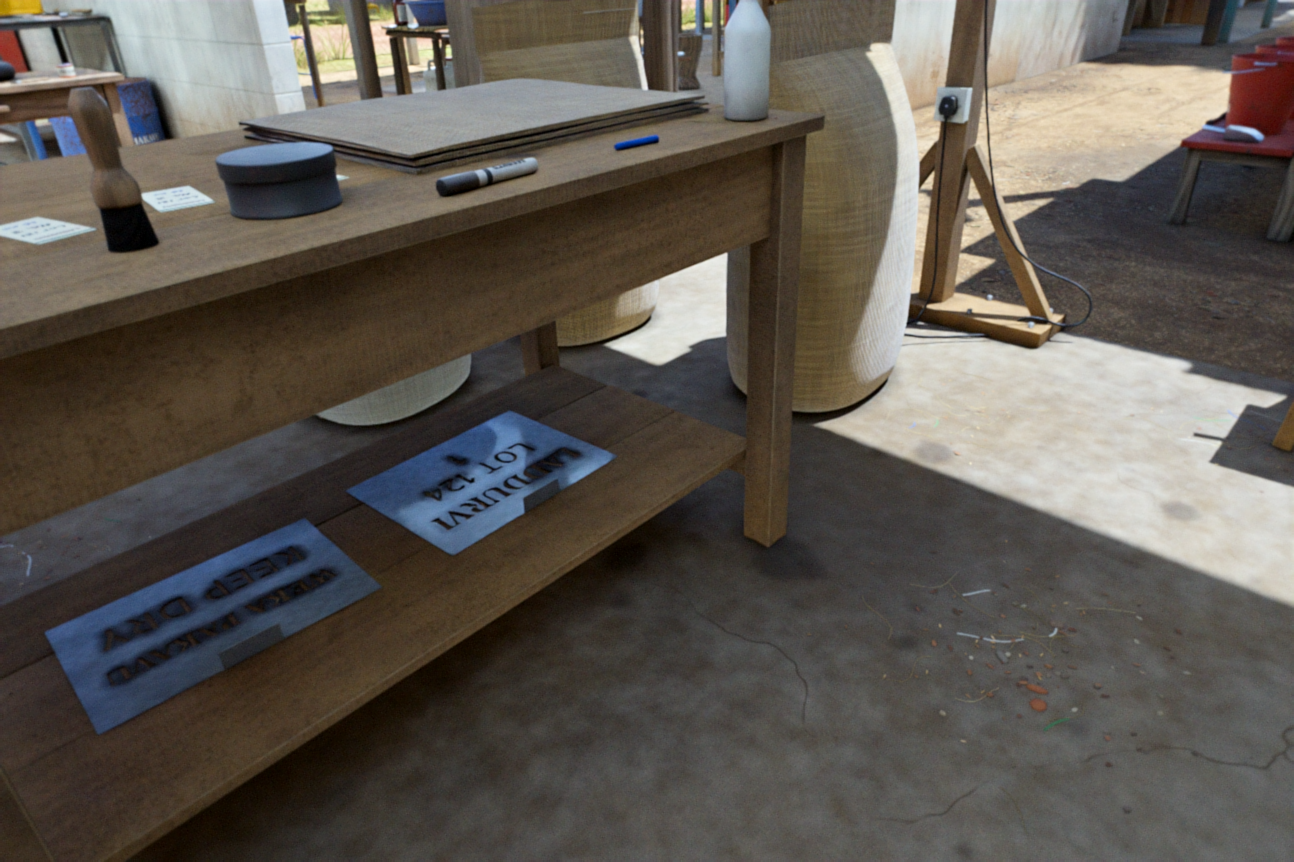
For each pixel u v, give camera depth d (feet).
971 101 7.614
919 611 4.784
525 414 5.652
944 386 7.230
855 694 4.265
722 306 9.064
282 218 2.785
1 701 3.549
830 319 6.333
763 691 4.304
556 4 7.330
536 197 3.072
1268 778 3.759
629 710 4.224
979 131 17.240
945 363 7.630
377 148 3.406
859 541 5.371
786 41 5.655
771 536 5.329
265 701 3.498
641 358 7.953
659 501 4.688
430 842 3.624
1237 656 4.403
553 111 4.036
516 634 4.732
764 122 4.102
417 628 3.854
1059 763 3.865
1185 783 3.751
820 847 3.542
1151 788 3.735
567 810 3.738
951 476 5.995
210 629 3.886
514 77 7.093
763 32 3.947
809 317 6.328
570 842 3.601
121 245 2.502
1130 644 4.504
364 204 2.929
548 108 4.124
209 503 6.014
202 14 14.797
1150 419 6.611
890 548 5.297
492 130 3.640
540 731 4.128
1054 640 4.549
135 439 2.411
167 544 4.491
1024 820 3.619
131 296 2.195
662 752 3.994
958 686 4.288
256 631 3.863
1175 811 3.632
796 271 4.593
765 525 5.286
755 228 4.299
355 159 3.575
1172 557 5.126
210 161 3.703
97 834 2.978
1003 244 7.965
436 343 3.073
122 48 17.820
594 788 3.833
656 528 5.568
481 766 3.959
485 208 2.923
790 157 4.225
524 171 3.213
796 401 6.734
